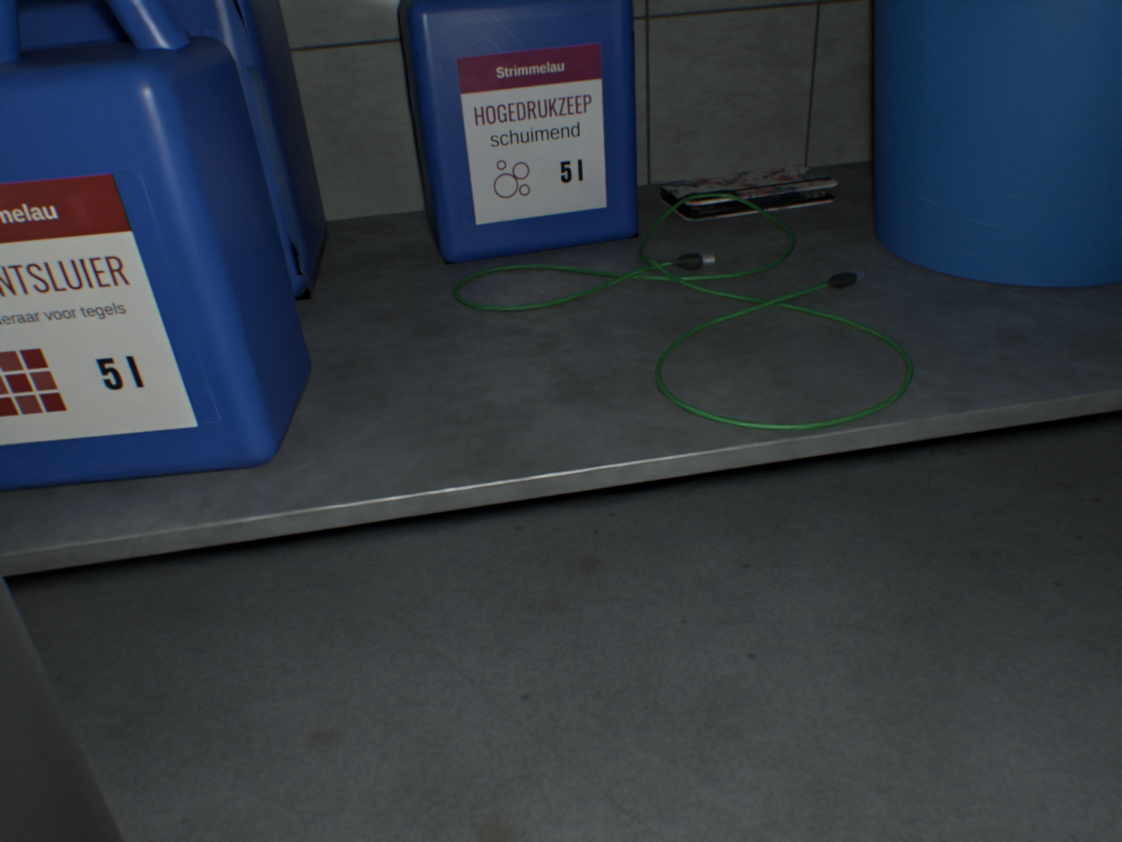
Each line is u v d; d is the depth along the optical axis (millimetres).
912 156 622
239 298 423
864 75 969
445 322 628
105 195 374
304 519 432
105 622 707
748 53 936
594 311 626
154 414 433
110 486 462
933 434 471
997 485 787
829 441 461
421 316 641
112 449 444
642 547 745
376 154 927
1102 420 871
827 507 776
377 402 525
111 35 561
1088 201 563
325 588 726
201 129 392
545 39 653
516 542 763
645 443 462
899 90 614
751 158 998
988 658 608
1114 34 500
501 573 728
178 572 759
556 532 772
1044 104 536
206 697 627
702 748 559
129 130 363
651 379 527
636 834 509
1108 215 567
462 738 580
